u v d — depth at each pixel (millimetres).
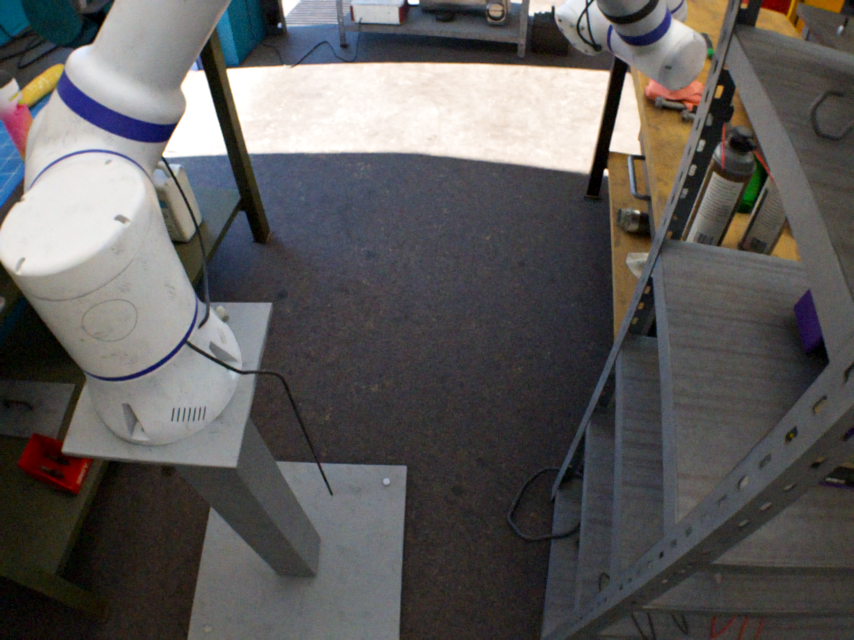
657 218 915
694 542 453
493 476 1511
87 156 546
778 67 447
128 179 501
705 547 451
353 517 1430
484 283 1928
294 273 1964
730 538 428
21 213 479
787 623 828
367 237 2067
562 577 1245
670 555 506
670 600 666
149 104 570
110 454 632
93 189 495
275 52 3001
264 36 3135
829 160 359
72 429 650
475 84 2730
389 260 1996
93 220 467
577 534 1308
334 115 2568
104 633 1221
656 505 749
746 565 488
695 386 613
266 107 2633
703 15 1435
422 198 2196
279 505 1038
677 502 532
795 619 831
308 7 3400
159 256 527
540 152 2379
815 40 1454
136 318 522
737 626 837
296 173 2305
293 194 2223
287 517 1091
